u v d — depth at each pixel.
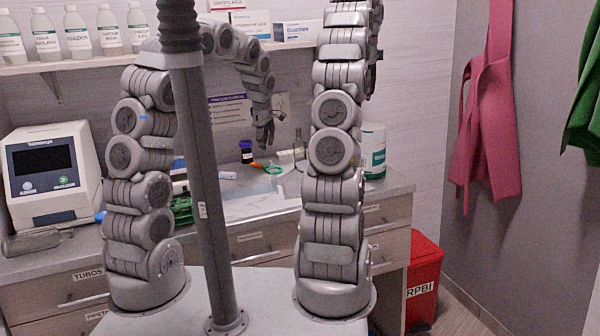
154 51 0.829
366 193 1.237
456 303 2.013
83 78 1.310
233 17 1.320
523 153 1.496
